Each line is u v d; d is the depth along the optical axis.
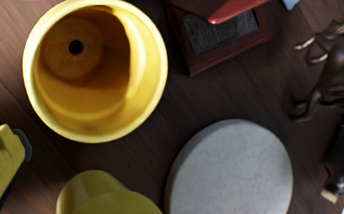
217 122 0.370
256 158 0.369
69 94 0.284
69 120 0.247
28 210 0.320
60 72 0.312
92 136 0.232
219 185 0.357
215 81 0.370
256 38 0.366
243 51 0.364
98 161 0.337
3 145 0.122
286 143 0.403
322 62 0.396
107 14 0.269
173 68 0.355
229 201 0.362
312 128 0.413
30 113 0.315
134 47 0.274
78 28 0.314
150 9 0.344
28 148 0.133
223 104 0.375
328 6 0.410
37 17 0.312
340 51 0.349
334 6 0.412
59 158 0.326
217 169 0.356
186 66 0.357
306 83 0.406
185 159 0.347
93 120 0.256
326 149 0.421
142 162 0.351
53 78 0.297
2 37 0.305
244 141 0.363
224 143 0.356
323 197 0.424
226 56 0.358
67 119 0.247
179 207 0.345
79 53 0.315
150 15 0.344
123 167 0.345
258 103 0.388
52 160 0.324
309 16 0.402
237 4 0.291
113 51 0.307
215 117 0.373
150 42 0.254
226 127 0.358
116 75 0.292
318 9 0.405
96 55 0.321
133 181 0.349
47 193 0.324
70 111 0.256
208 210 0.355
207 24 0.355
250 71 0.383
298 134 0.407
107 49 0.316
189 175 0.346
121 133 0.237
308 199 0.418
